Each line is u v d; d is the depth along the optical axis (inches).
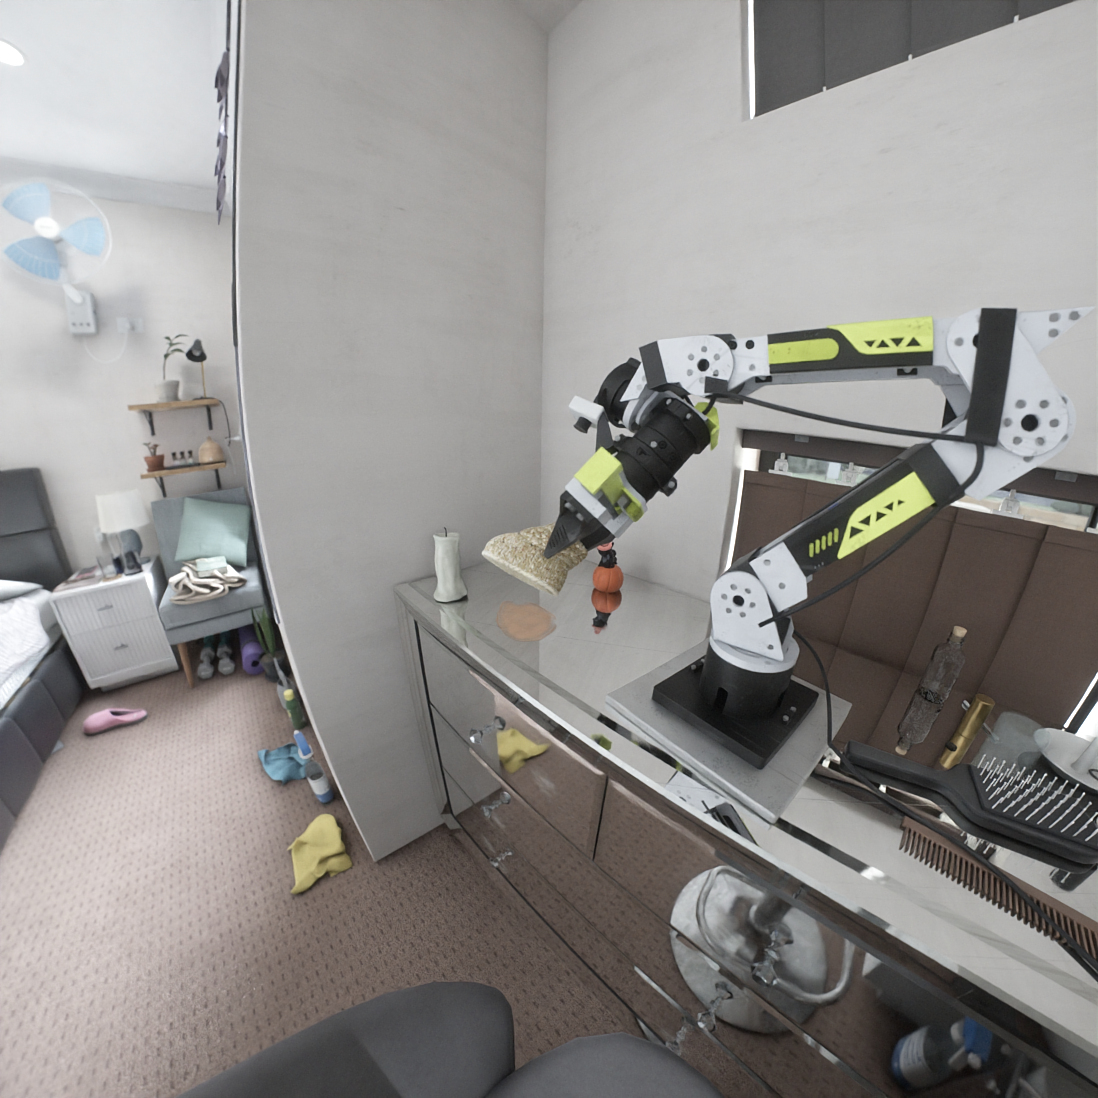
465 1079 6.77
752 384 12.87
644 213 22.43
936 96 9.64
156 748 41.09
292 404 20.69
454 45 18.54
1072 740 9.61
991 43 7.63
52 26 17.12
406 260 22.66
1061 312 5.25
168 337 51.41
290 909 26.52
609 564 27.03
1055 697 12.44
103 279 43.63
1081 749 9.24
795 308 17.68
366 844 31.92
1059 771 8.66
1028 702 13.37
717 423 13.16
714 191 18.60
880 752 11.23
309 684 25.47
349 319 21.50
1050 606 12.37
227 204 52.50
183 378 58.29
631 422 14.92
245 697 55.18
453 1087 6.51
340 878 30.57
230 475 69.84
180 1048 14.93
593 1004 21.65
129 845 27.79
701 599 26.73
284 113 14.43
